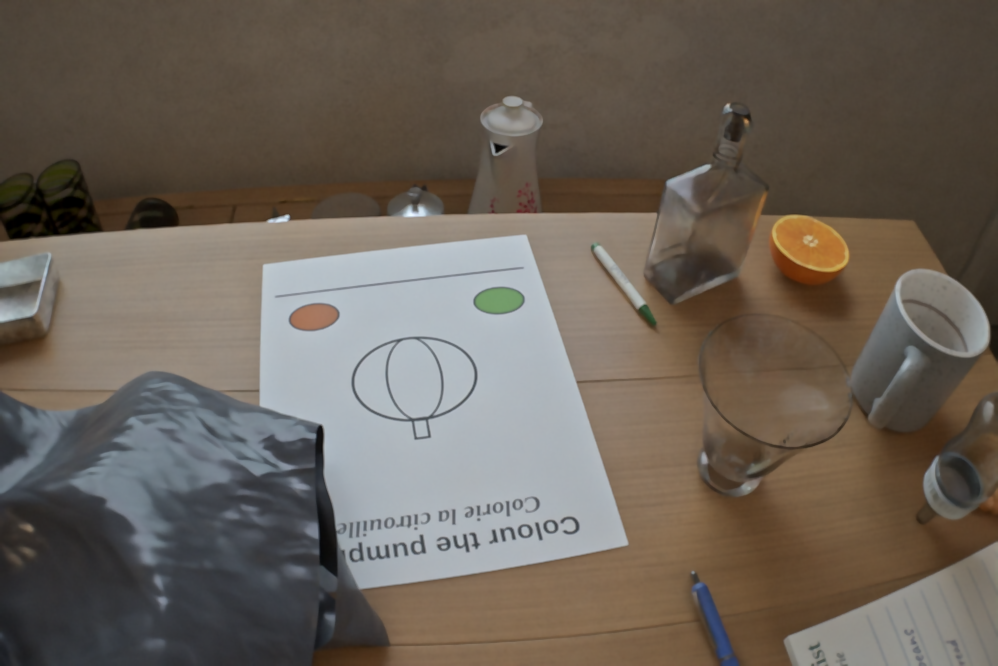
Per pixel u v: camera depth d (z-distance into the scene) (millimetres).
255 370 492
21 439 413
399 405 479
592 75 1040
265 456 401
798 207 1262
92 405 460
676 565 410
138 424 377
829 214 1280
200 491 362
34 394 460
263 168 1108
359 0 916
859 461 462
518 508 432
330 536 387
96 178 1072
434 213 882
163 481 351
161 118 1010
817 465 460
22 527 314
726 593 397
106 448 356
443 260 575
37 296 526
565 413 482
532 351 516
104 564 304
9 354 483
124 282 544
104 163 1053
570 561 410
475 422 473
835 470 457
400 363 503
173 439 379
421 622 380
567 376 503
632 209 1110
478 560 407
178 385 421
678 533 425
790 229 580
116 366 485
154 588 294
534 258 583
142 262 560
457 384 494
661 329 538
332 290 547
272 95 1011
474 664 364
